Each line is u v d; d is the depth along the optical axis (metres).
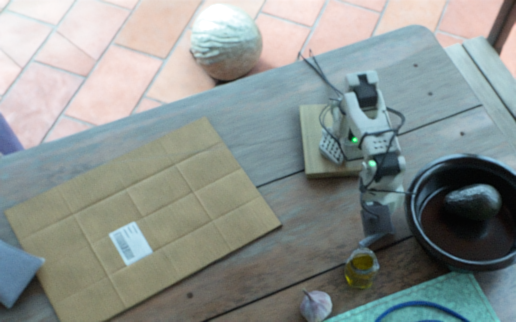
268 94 1.286
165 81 2.280
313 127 1.235
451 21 2.479
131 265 1.107
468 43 1.829
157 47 2.345
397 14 2.479
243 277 1.113
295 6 2.468
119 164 1.193
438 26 2.468
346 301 1.103
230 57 2.126
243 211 1.164
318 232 1.159
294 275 1.120
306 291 1.043
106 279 1.094
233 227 1.149
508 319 1.105
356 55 1.342
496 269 1.051
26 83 2.243
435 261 1.130
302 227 1.162
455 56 1.806
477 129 1.277
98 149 1.209
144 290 1.089
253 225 1.153
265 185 1.195
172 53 2.341
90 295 1.080
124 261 1.110
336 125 1.172
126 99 2.238
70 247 1.116
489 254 1.130
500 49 1.844
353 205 1.187
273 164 1.216
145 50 2.335
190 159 1.206
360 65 1.331
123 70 2.291
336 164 1.189
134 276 1.099
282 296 1.101
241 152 1.223
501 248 1.137
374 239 1.143
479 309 1.106
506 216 1.168
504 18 1.736
